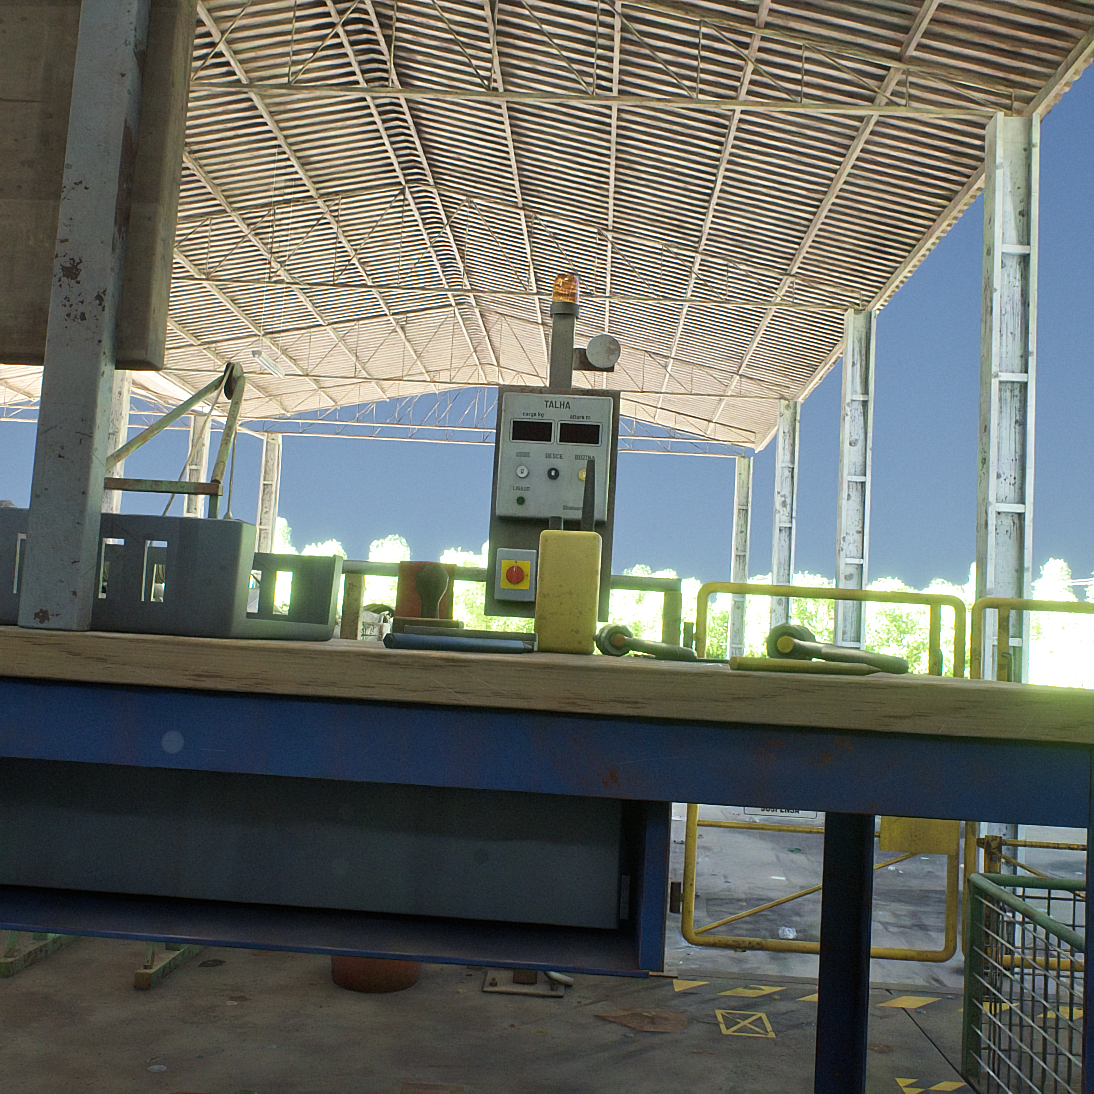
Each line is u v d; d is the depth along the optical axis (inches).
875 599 118.73
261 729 21.21
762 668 22.59
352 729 21.14
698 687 20.55
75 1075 81.20
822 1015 42.42
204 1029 92.16
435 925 24.56
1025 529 444.70
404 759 21.05
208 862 24.31
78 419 21.58
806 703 20.44
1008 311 456.77
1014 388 453.84
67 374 21.67
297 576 33.55
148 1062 84.49
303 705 21.22
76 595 21.29
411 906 24.04
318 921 24.29
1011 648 444.59
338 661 20.87
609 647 33.71
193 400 130.17
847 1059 42.24
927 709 20.33
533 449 110.35
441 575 41.08
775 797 20.69
